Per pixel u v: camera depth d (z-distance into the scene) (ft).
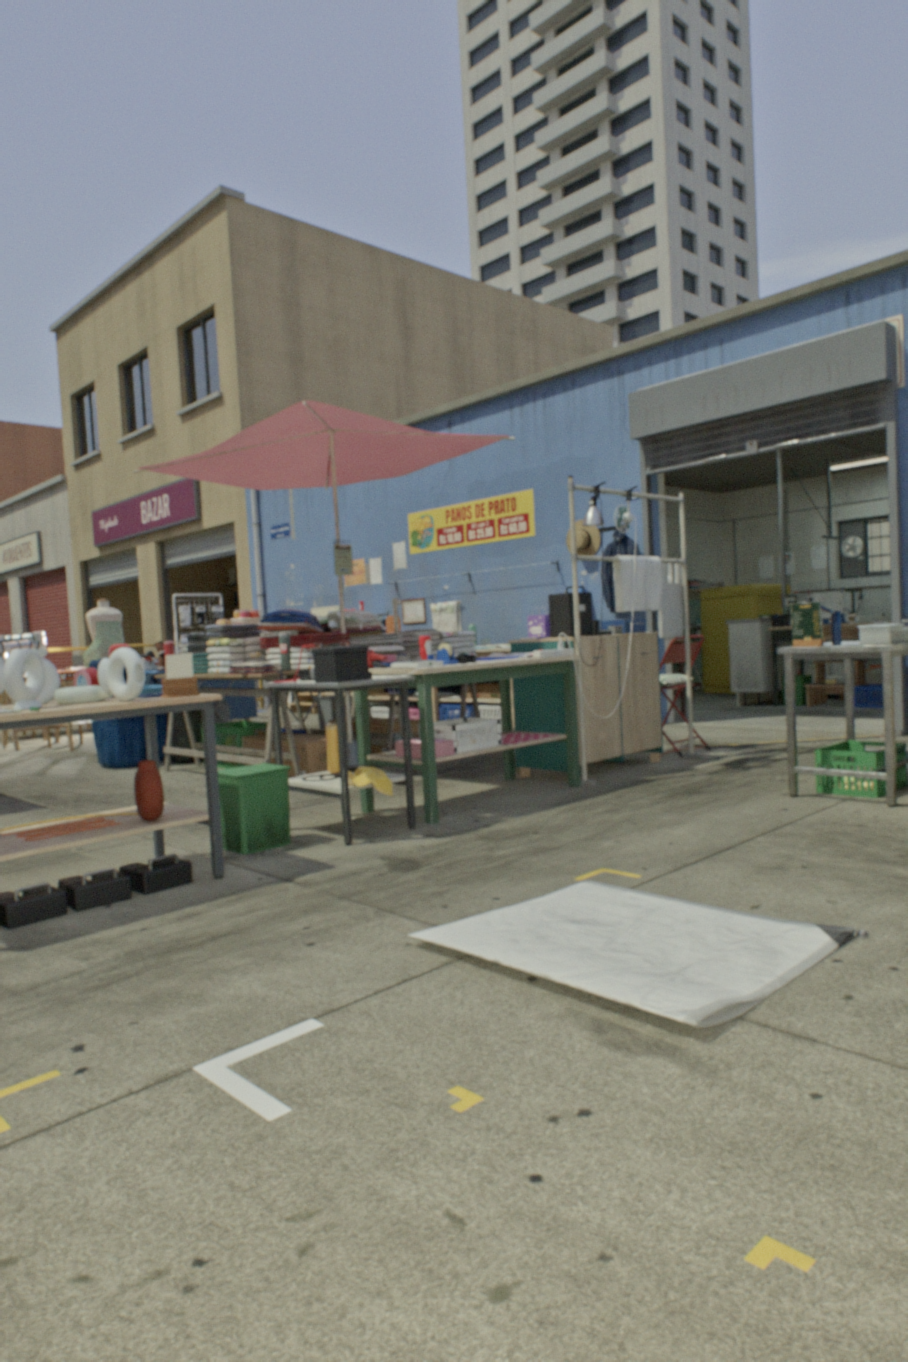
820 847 11.114
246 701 30.896
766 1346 3.547
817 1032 6.192
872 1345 3.525
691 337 23.918
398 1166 4.888
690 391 23.263
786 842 11.451
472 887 10.185
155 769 10.959
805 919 8.509
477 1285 3.964
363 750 14.836
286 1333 3.748
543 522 28.185
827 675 36.023
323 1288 3.997
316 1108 5.543
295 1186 4.758
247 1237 4.369
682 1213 4.373
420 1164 4.896
